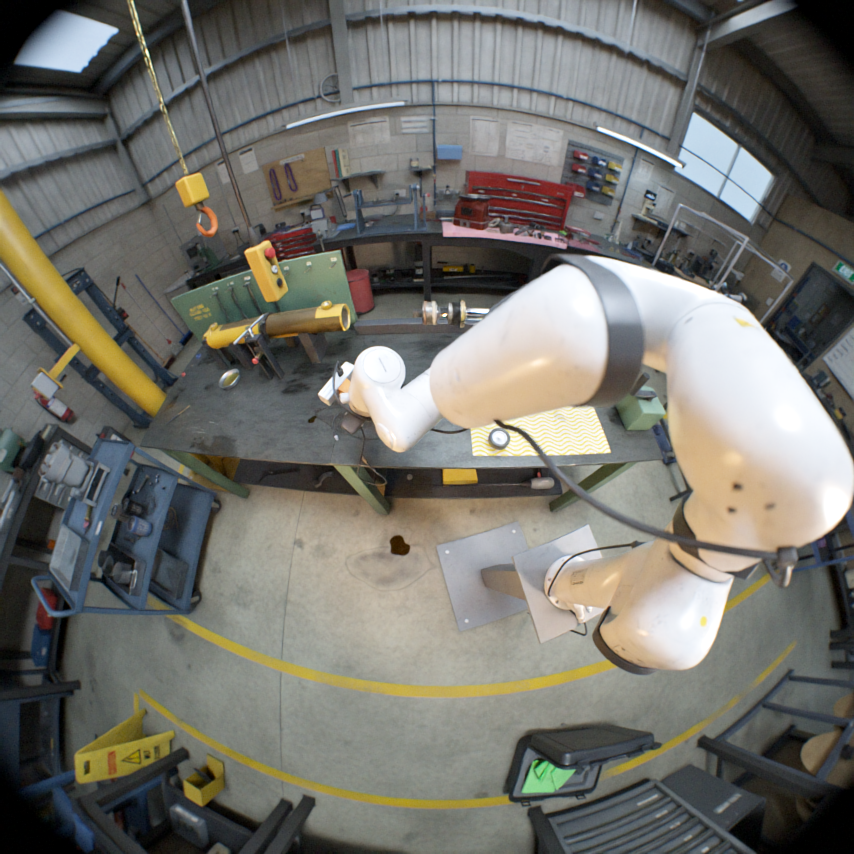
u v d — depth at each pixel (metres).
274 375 0.863
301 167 1.592
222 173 1.396
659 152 0.963
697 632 0.083
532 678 0.813
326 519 1.338
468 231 1.646
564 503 1.174
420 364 0.861
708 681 0.497
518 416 0.177
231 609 0.975
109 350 0.596
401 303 2.597
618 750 0.290
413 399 0.333
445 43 0.631
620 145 1.165
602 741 0.361
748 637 0.542
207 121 0.831
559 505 1.228
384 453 0.672
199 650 0.774
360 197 1.454
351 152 1.552
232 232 2.017
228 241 2.144
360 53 0.678
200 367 0.942
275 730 0.583
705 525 0.104
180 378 0.911
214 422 0.745
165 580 0.883
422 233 1.661
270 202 1.867
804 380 0.900
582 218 2.003
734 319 0.072
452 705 0.760
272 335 0.765
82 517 0.465
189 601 0.847
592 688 0.717
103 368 0.594
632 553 0.253
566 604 0.404
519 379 0.137
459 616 1.033
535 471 1.281
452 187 1.923
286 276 0.799
